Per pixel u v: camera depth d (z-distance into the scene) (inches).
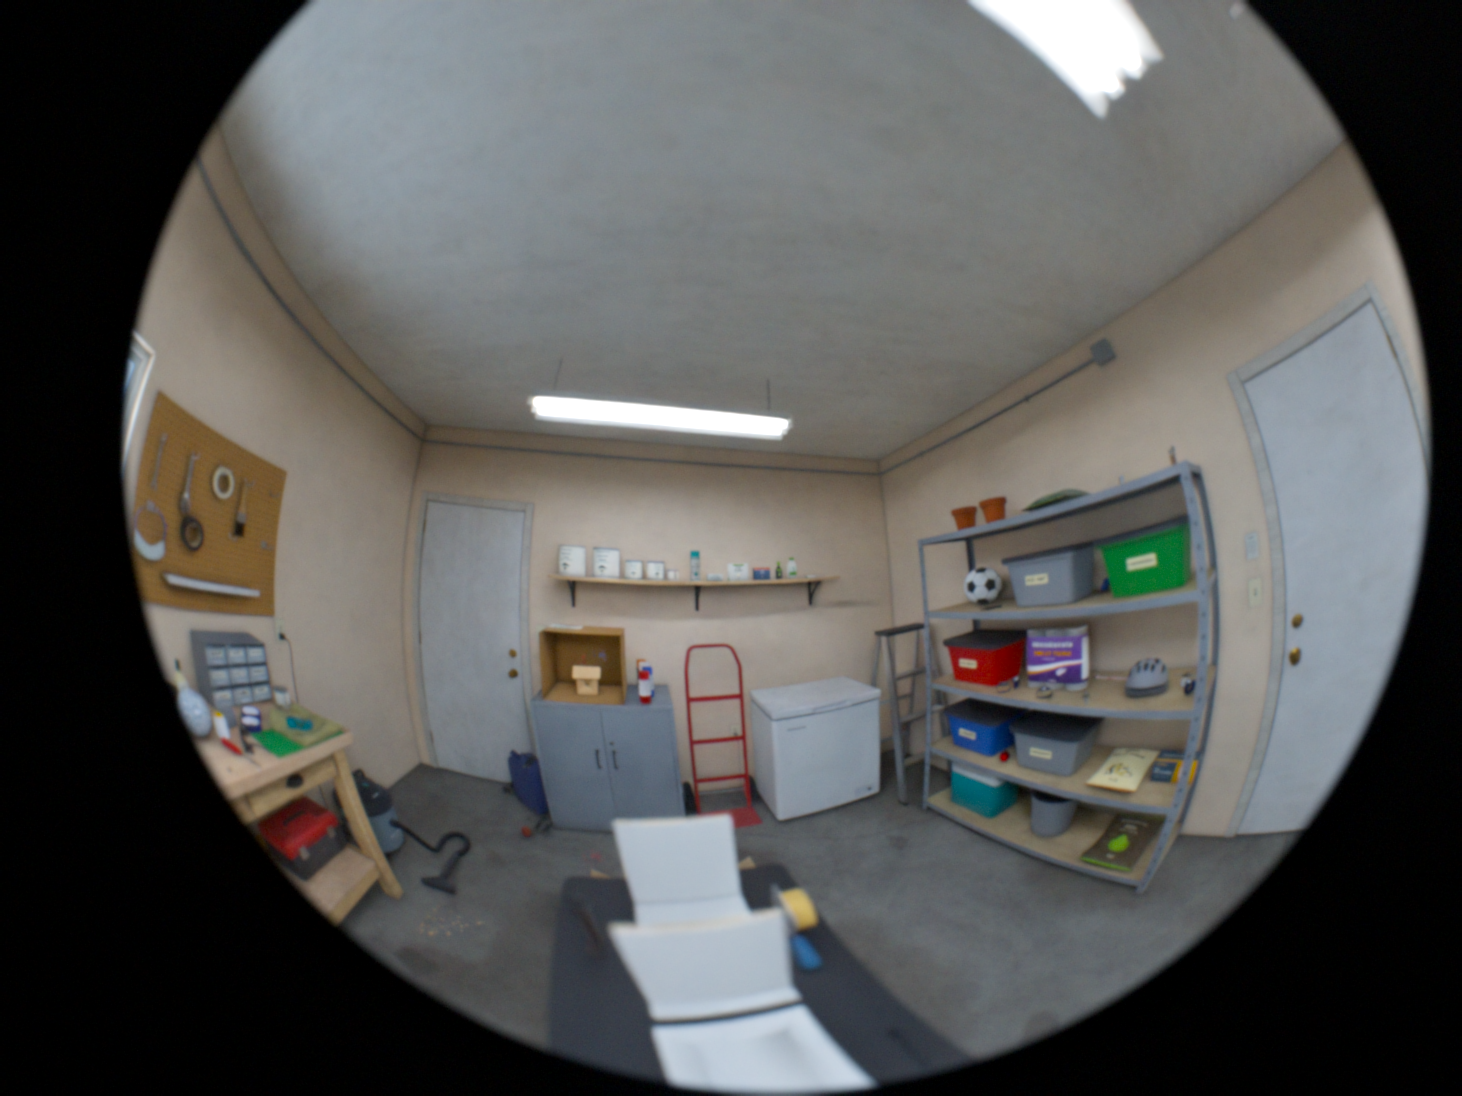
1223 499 28.72
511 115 19.26
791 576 96.43
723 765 77.00
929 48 16.97
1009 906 17.34
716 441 104.71
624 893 15.48
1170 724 25.87
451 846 21.83
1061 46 8.94
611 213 34.33
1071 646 44.45
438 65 10.14
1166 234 28.23
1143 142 17.56
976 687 57.75
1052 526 62.76
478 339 50.82
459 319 44.92
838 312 54.70
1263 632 15.94
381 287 32.31
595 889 14.94
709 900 16.23
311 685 19.55
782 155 29.70
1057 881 17.94
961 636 70.55
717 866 18.71
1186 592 24.91
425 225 26.90
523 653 70.81
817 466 118.52
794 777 62.84
